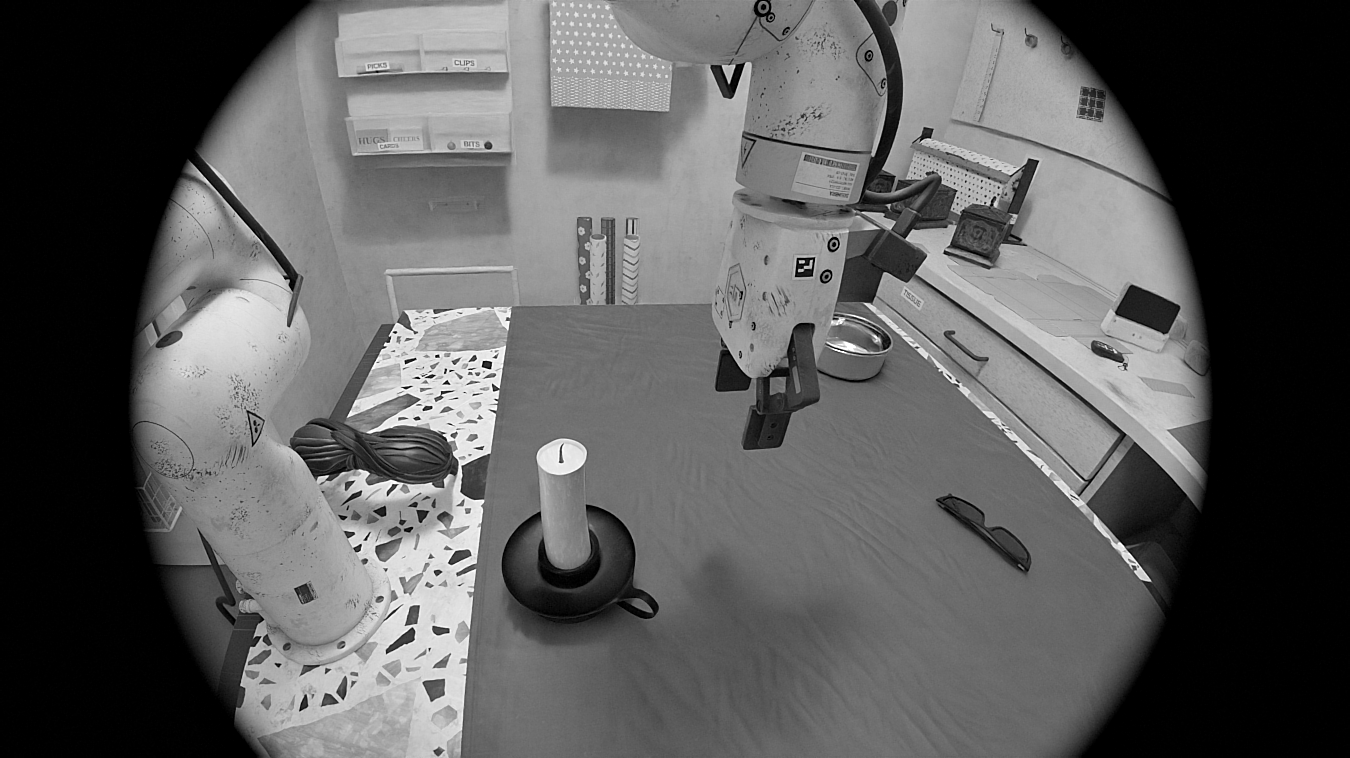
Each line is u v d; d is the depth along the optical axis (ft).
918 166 5.249
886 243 0.946
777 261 0.847
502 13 3.476
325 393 4.620
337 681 1.254
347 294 5.217
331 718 1.168
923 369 3.000
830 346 2.702
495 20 3.497
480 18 3.462
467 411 2.296
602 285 4.926
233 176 3.028
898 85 0.669
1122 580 1.738
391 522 1.736
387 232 4.947
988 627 1.570
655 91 4.088
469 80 3.735
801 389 0.905
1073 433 2.448
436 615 1.468
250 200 3.301
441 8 3.345
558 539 1.389
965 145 5.191
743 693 1.362
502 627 1.461
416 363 2.586
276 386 1.017
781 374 1.026
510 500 1.877
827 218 0.848
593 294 4.989
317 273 4.500
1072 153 3.834
